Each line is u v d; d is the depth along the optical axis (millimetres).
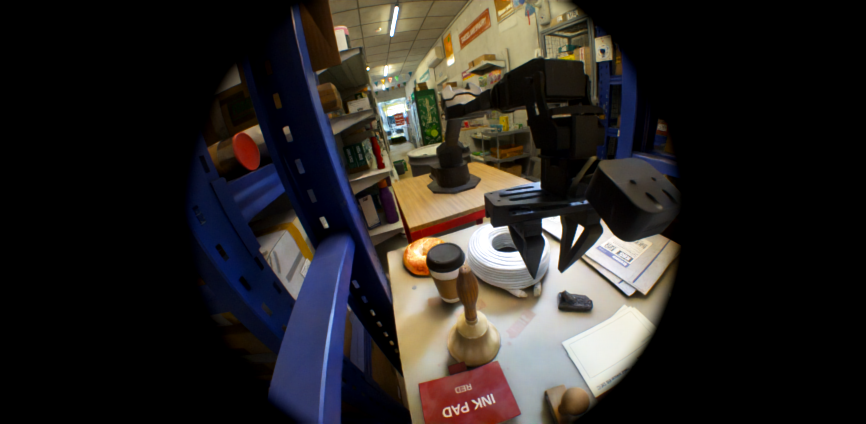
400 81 8480
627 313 232
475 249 383
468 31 2872
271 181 310
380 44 3784
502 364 233
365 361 476
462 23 2941
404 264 437
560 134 132
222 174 276
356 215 303
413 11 2620
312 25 202
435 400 195
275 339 216
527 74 149
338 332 154
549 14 1418
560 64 128
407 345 284
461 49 3337
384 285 363
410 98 6034
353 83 1410
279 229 410
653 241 321
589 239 177
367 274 377
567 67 129
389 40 3674
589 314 259
